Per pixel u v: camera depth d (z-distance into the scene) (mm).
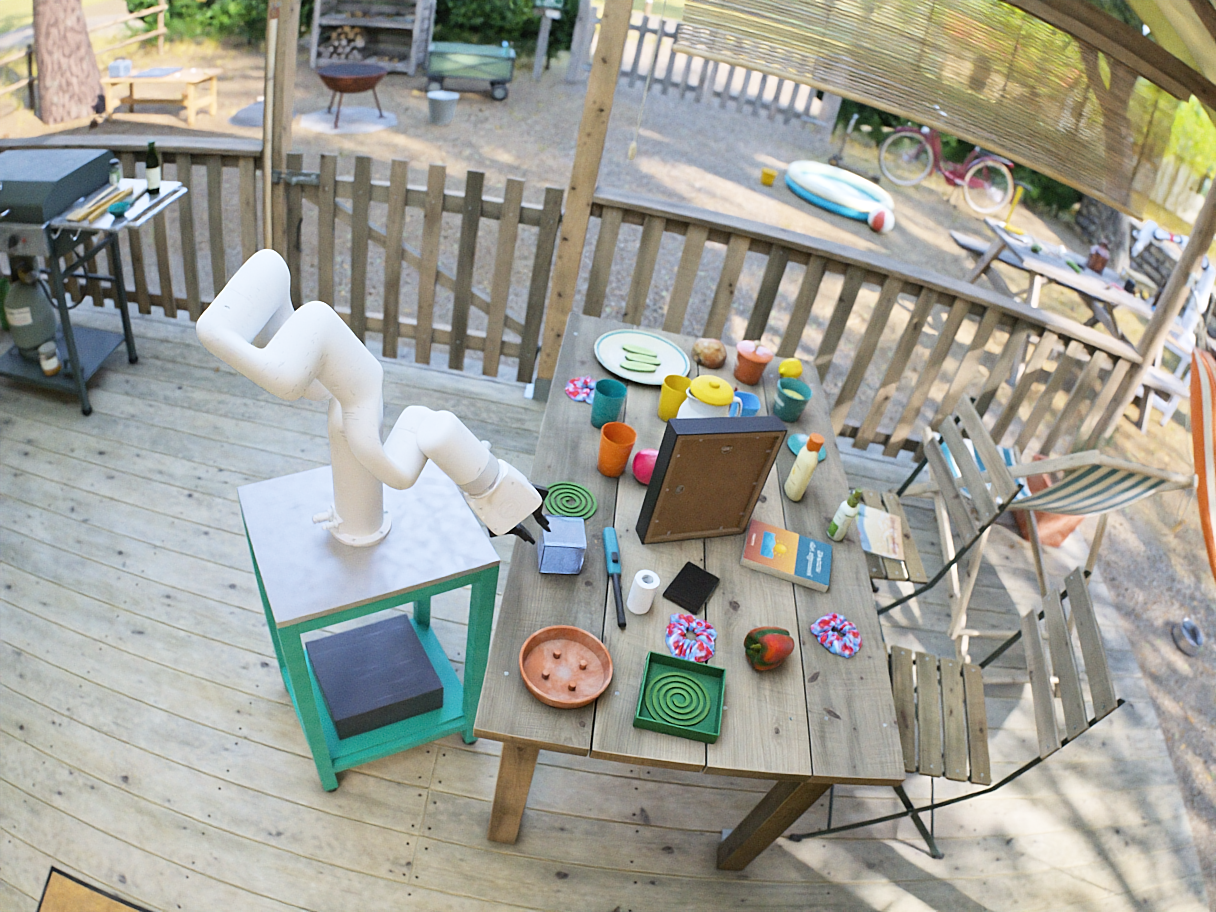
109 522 2111
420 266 2724
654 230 2564
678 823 1767
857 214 5842
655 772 1879
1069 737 1271
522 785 1403
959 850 1764
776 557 1491
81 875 1247
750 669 1288
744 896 1620
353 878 1484
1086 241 8296
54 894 1168
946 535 2518
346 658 1695
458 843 1622
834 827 1805
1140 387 4360
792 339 2788
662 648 1294
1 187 1869
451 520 1436
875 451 3242
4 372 2356
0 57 8091
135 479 2282
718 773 1137
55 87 5022
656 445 1738
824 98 7809
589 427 1744
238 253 3614
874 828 1812
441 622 2137
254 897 1373
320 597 1231
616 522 1520
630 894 1591
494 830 1590
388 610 2129
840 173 6489
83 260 2206
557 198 2518
